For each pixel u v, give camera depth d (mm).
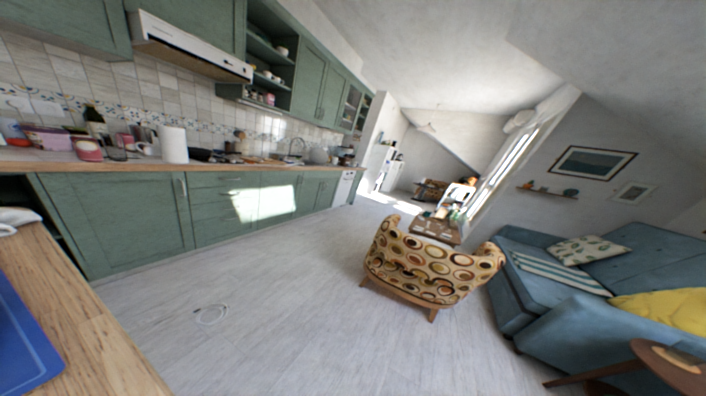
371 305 1257
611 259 1480
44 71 879
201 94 1383
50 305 201
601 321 833
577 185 1825
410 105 4301
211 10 1005
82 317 195
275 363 836
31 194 891
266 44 1299
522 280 1252
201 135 1509
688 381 601
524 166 1962
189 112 1378
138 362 168
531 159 1920
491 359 1038
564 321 905
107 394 146
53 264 250
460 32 1750
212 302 1069
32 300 202
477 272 876
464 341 1117
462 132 4176
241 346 878
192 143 1487
